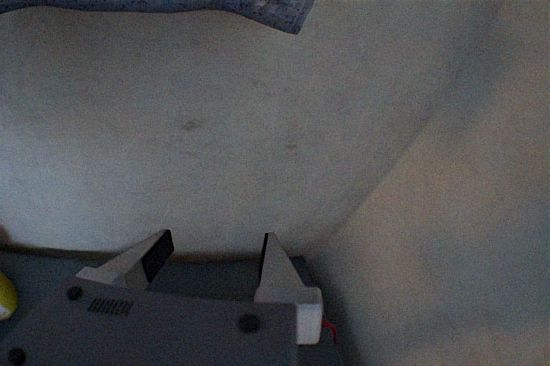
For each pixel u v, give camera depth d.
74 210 0.256
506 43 0.191
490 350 0.179
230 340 0.057
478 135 0.236
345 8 0.176
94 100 0.177
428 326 0.264
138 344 0.053
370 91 0.244
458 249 0.249
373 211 0.384
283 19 0.106
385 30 0.196
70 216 0.260
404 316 0.302
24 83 0.142
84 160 0.214
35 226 0.254
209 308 0.069
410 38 0.206
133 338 0.055
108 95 0.179
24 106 0.155
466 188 0.248
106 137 0.205
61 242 0.290
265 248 0.122
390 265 0.341
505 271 0.190
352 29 0.191
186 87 0.195
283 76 0.210
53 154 0.197
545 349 0.118
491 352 0.177
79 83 0.163
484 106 0.227
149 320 0.062
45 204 0.235
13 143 0.172
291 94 0.226
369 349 0.346
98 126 0.195
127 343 0.053
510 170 0.199
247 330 0.059
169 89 0.192
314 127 0.261
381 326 0.335
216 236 0.366
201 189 0.286
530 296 0.156
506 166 0.204
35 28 0.119
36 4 0.069
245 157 0.268
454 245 0.254
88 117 0.185
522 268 0.173
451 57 0.231
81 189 0.237
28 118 0.163
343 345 0.402
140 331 0.058
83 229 0.283
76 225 0.274
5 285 0.187
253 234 0.387
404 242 0.324
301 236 0.433
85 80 0.163
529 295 0.158
